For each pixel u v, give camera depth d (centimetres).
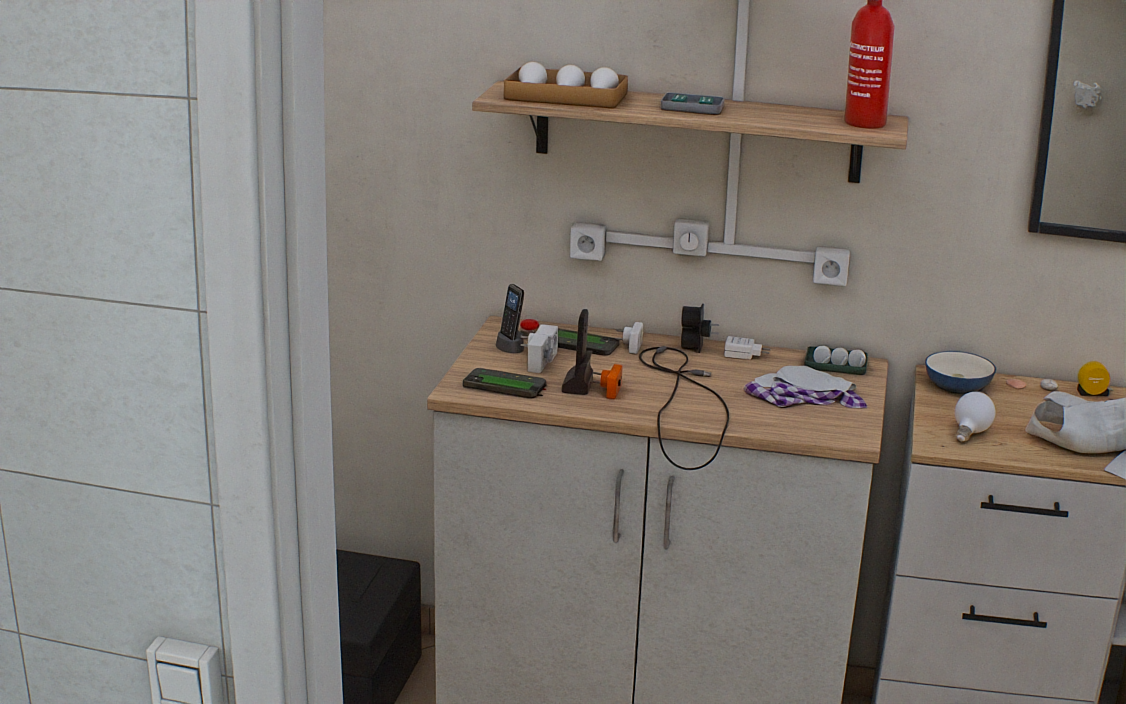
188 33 134.7
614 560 316.1
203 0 131.7
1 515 158.8
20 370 151.5
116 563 157.3
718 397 315.0
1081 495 288.5
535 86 314.7
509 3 327.1
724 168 329.6
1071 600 296.6
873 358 336.4
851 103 305.6
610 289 345.1
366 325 361.7
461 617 329.4
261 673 156.4
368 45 337.4
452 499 319.4
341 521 382.5
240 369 144.0
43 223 144.9
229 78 133.9
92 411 151.2
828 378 320.2
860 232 327.9
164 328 145.9
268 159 138.3
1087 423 292.2
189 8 133.8
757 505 304.6
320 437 159.9
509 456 312.9
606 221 339.7
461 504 319.4
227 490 149.1
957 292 327.6
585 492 312.0
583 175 337.2
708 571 312.2
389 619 347.9
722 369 328.7
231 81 134.0
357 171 348.5
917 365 333.4
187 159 139.0
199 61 133.9
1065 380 328.9
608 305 346.6
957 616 303.4
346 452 375.1
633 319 346.4
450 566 325.4
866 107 304.0
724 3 317.1
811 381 319.4
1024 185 316.2
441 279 353.3
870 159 321.8
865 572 355.9
